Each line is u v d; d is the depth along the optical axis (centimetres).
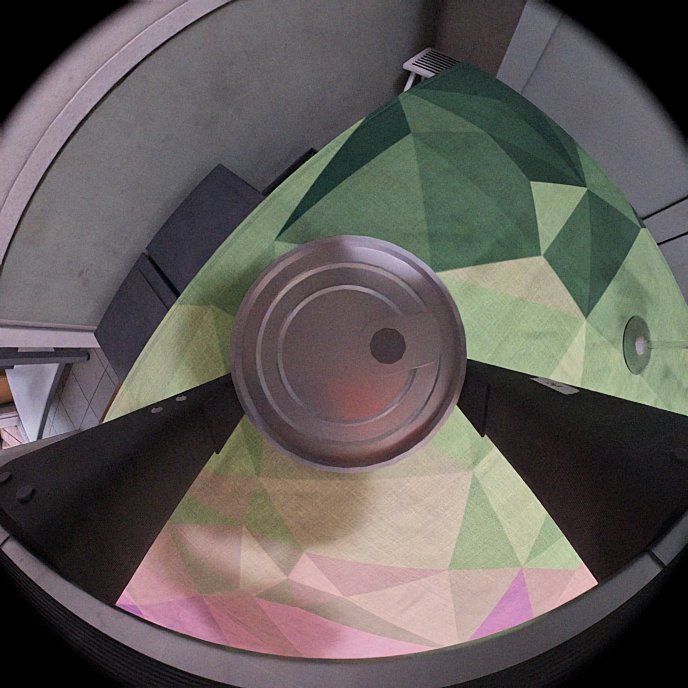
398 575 19.5
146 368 21.7
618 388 17.5
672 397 16.2
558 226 18.1
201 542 21.3
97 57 16.0
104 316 65.4
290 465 20.3
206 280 21.0
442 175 19.2
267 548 20.6
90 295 59.8
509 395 6.0
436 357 8.7
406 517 19.5
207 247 61.2
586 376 18.0
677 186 16.4
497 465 18.8
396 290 8.9
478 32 48.8
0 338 34.0
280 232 20.4
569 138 17.5
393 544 19.6
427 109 19.2
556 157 17.9
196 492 21.2
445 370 8.8
